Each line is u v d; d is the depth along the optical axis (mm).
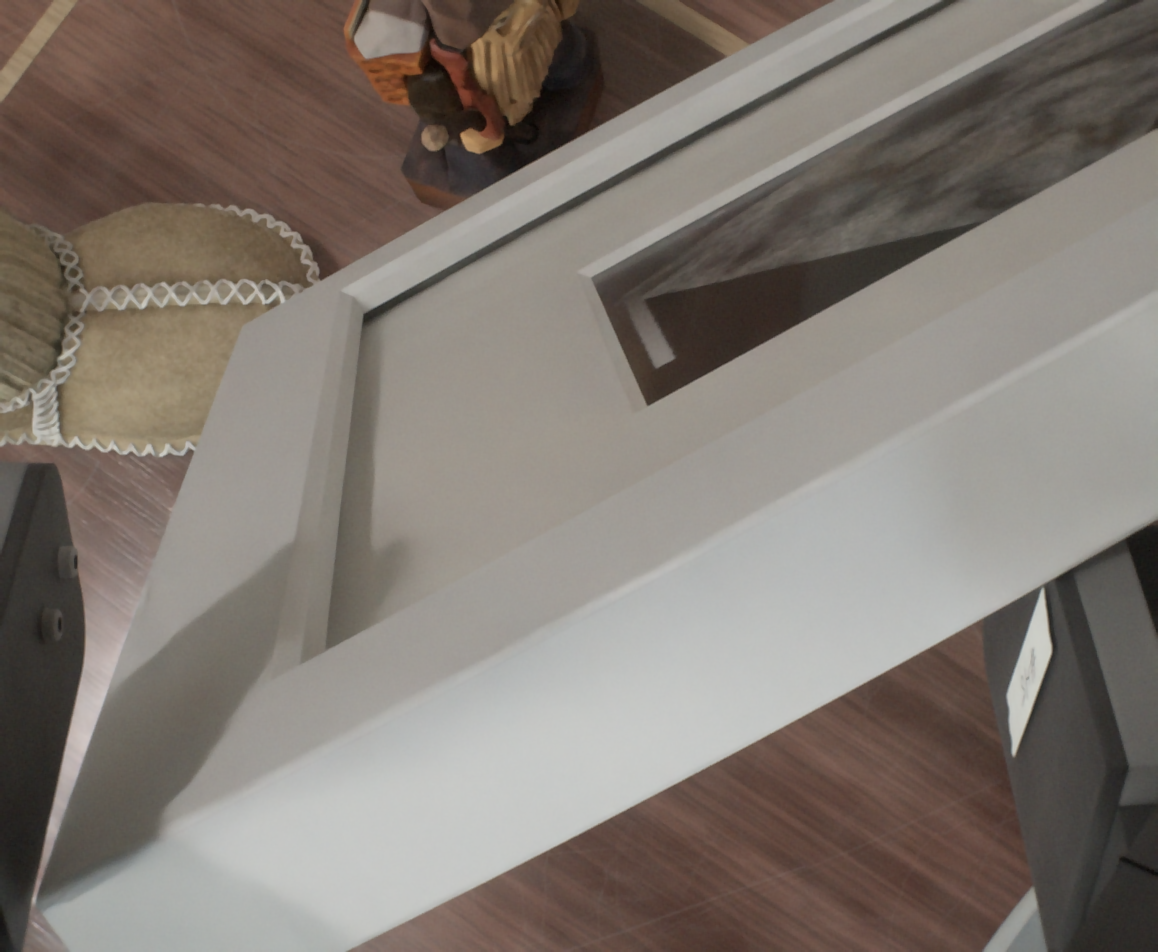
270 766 152
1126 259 154
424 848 153
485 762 151
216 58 544
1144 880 126
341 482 237
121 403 501
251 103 541
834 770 504
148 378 496
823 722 506
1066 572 152
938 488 148
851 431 152
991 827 498
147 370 495
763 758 505
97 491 528
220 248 500
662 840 504
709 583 148
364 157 536
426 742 150
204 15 546
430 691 150
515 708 150
